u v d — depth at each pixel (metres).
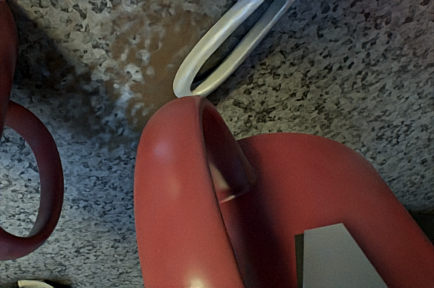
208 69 0.186
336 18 0.174
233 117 0.212
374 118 0.226
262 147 0.112
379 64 0.196
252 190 0.099
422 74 0.205
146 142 0.070
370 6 0.171
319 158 0.105
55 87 0.184
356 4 0.170
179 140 0.064
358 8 0.171
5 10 0.146
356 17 0.174
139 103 0.197
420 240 0.086
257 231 0.088
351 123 0.227
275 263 0.079
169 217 0.053
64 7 0.155
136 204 0.060
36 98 0.187
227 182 0.101
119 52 0.173
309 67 0.193
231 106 0.206
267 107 0.210
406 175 0.275
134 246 0.305
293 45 0.182
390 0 0.170
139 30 0.166
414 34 0.185
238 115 0.211
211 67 0.185
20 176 0.228
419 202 0.305
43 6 0.154
